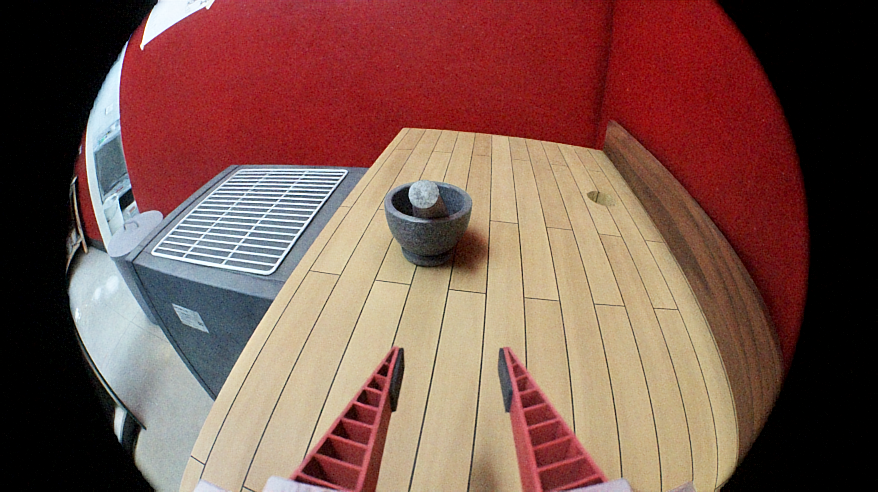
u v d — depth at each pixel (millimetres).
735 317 272
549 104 901
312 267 406
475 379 290
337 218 498
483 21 791
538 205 549
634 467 205
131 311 1371
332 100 983
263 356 294
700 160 398
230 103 1012
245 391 259
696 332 321
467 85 909
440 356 310
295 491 70
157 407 964
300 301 358
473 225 492
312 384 276
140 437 786
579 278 403
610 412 254
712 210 369
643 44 551
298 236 592
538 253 443
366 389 125
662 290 384
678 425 229
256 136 1083
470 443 239
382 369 142
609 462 214
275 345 306
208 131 1087
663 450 211
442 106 956
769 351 188
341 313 348
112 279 1551
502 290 384
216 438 213
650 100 560
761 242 252
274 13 812
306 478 79
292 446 224
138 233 1129
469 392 278
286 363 291
